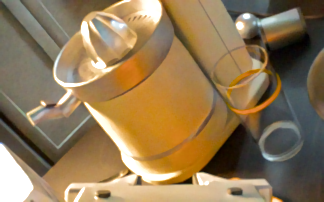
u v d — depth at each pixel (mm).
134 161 658
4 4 1960
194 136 616
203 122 620
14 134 1998
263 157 606
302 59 697
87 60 629
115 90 550
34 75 2131
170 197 173
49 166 2223
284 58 719
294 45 728
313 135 588
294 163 574
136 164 663
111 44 573
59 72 617
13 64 2062
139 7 647
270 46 715
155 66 554
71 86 558
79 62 637
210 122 630
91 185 203
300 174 558
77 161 809
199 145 627
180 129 604
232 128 656
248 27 771
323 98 564
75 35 658
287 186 556
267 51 715
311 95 537
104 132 828
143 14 638
